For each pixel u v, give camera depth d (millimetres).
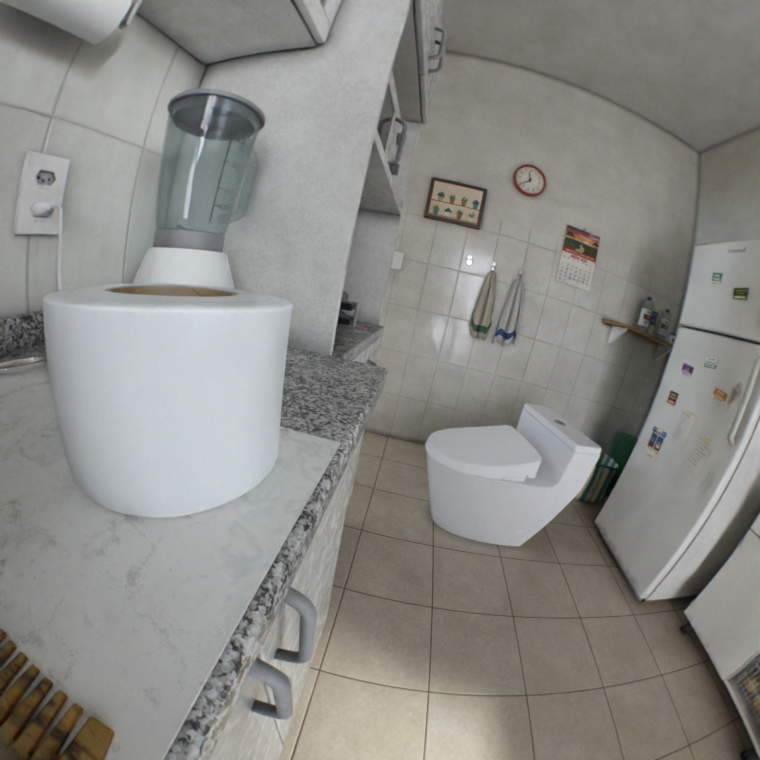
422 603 961
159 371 105
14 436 124
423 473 1828
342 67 359
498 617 919
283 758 389
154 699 51
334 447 236
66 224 278
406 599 970
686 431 945
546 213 1607
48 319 86
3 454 106
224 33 273
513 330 1843
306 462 209
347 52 346
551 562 1216
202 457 130
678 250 1472
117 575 87
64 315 83
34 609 53
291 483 183
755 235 841
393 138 686
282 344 166
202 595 97
